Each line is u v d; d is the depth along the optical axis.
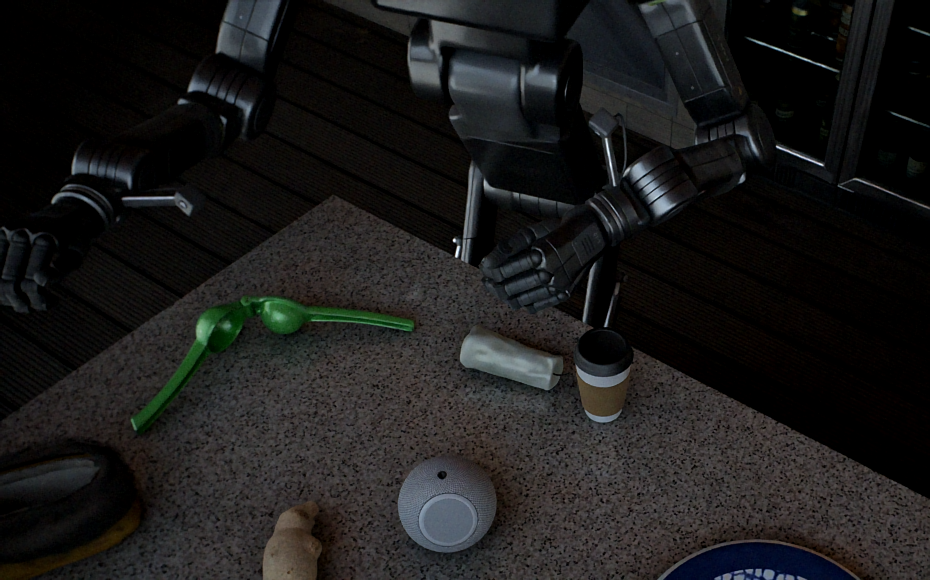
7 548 0.959
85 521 0.983
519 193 1.877
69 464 1.016
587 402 1.151
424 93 1.541
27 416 1.154
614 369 1.101
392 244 1.374
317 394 1.193
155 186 1.181
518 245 1.080
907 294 2.726
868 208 2.863
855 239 2.868
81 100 3.177
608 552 1.064
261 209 2.856
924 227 2.790
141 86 3.239
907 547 1.082
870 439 2.384
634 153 3.100
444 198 2.923
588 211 1.121
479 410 1.186
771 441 1.171
